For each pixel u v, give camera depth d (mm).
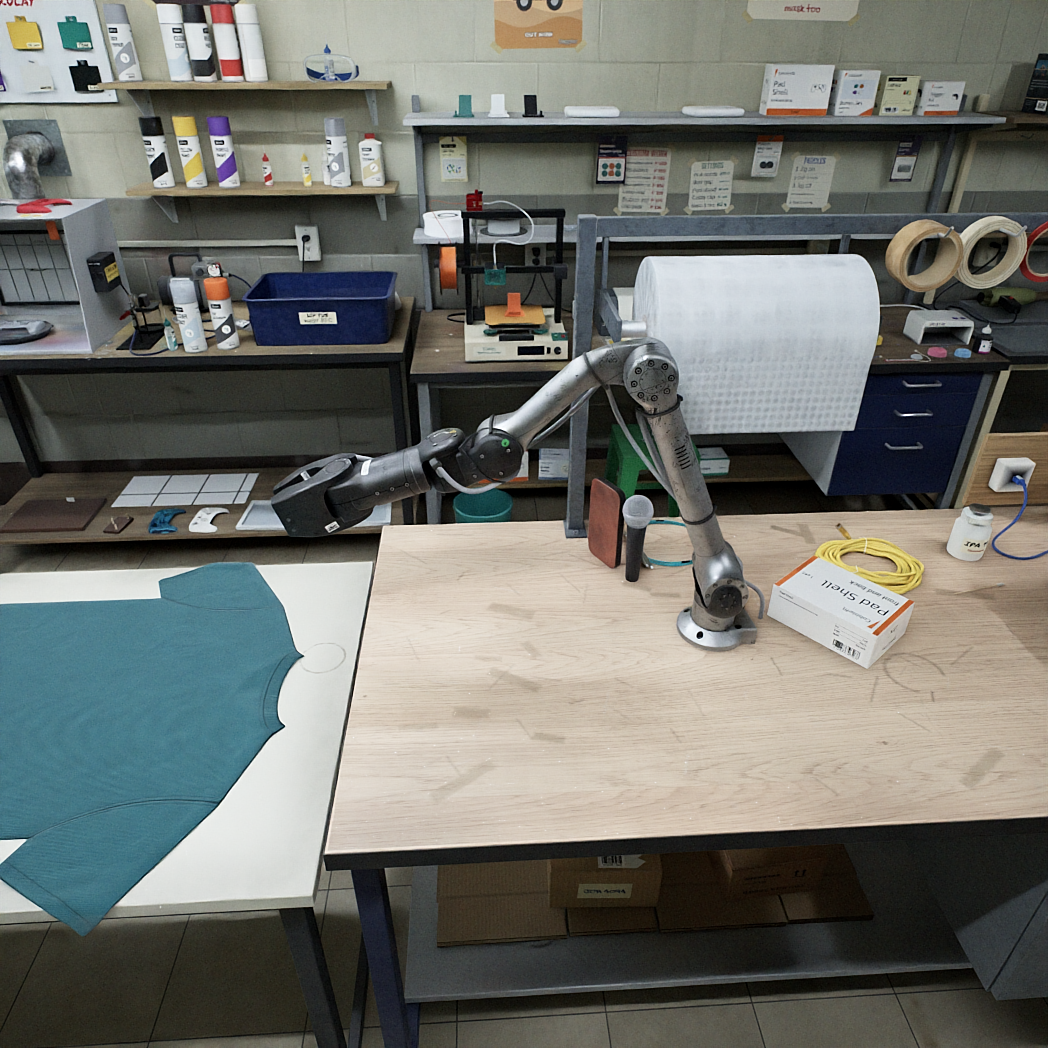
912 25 2519
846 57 2556
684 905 1566
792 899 1578
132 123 2532
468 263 2428
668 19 2470
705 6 2457
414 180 2674
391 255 2803
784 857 1538
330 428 3145
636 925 1531
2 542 2731
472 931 1520
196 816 1009
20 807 1021
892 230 1204
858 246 2886
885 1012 1561
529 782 965
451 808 932
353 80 2506
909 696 1093
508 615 1244
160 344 2424
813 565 1256
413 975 1465
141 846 972
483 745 1015
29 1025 1537
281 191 2506
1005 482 1443
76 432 3088
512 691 1099
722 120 2393
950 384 2518
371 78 2506
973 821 920
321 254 2786
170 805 1024
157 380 2995
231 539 3024
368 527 2804
